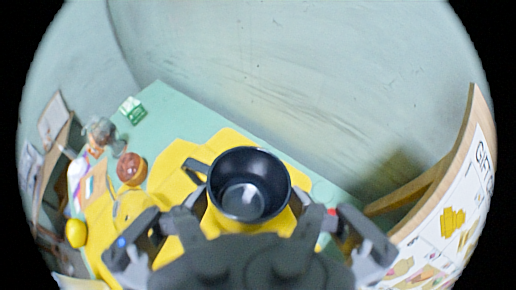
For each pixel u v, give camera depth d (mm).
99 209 219
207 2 165
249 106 318
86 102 719
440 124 77
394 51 83
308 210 84
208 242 51
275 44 174
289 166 296
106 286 95
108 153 322
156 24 284
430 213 54
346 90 158
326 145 250
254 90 272
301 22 129
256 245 58
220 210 104
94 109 837
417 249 59
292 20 133
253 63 224
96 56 596
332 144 238
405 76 90
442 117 71
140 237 51
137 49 535
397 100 115
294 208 115
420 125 104
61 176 520
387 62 97
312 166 320
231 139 336
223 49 237
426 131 100
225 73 286
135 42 488
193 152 318
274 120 298
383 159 178
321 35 128
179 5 193
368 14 75
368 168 211
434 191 53
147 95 478
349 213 75
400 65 88
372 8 66
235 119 398
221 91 344
